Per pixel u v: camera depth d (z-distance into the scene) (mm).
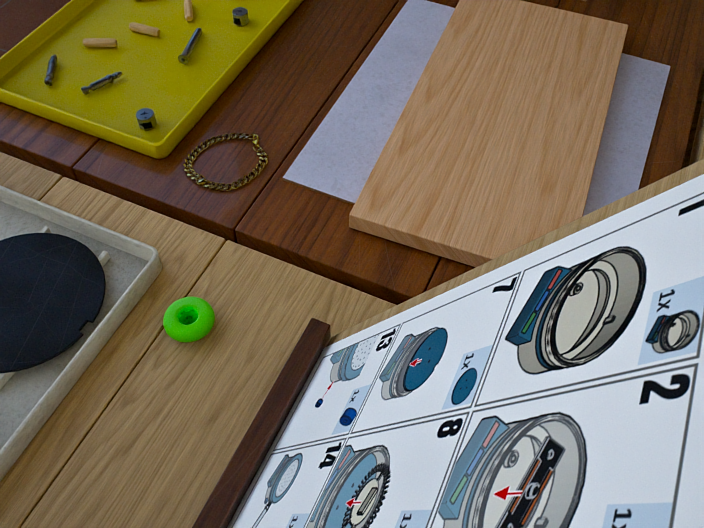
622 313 202
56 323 433
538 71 589
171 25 644
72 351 434
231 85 598
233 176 532
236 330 449
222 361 435
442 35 617
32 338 427
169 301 461
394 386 300
